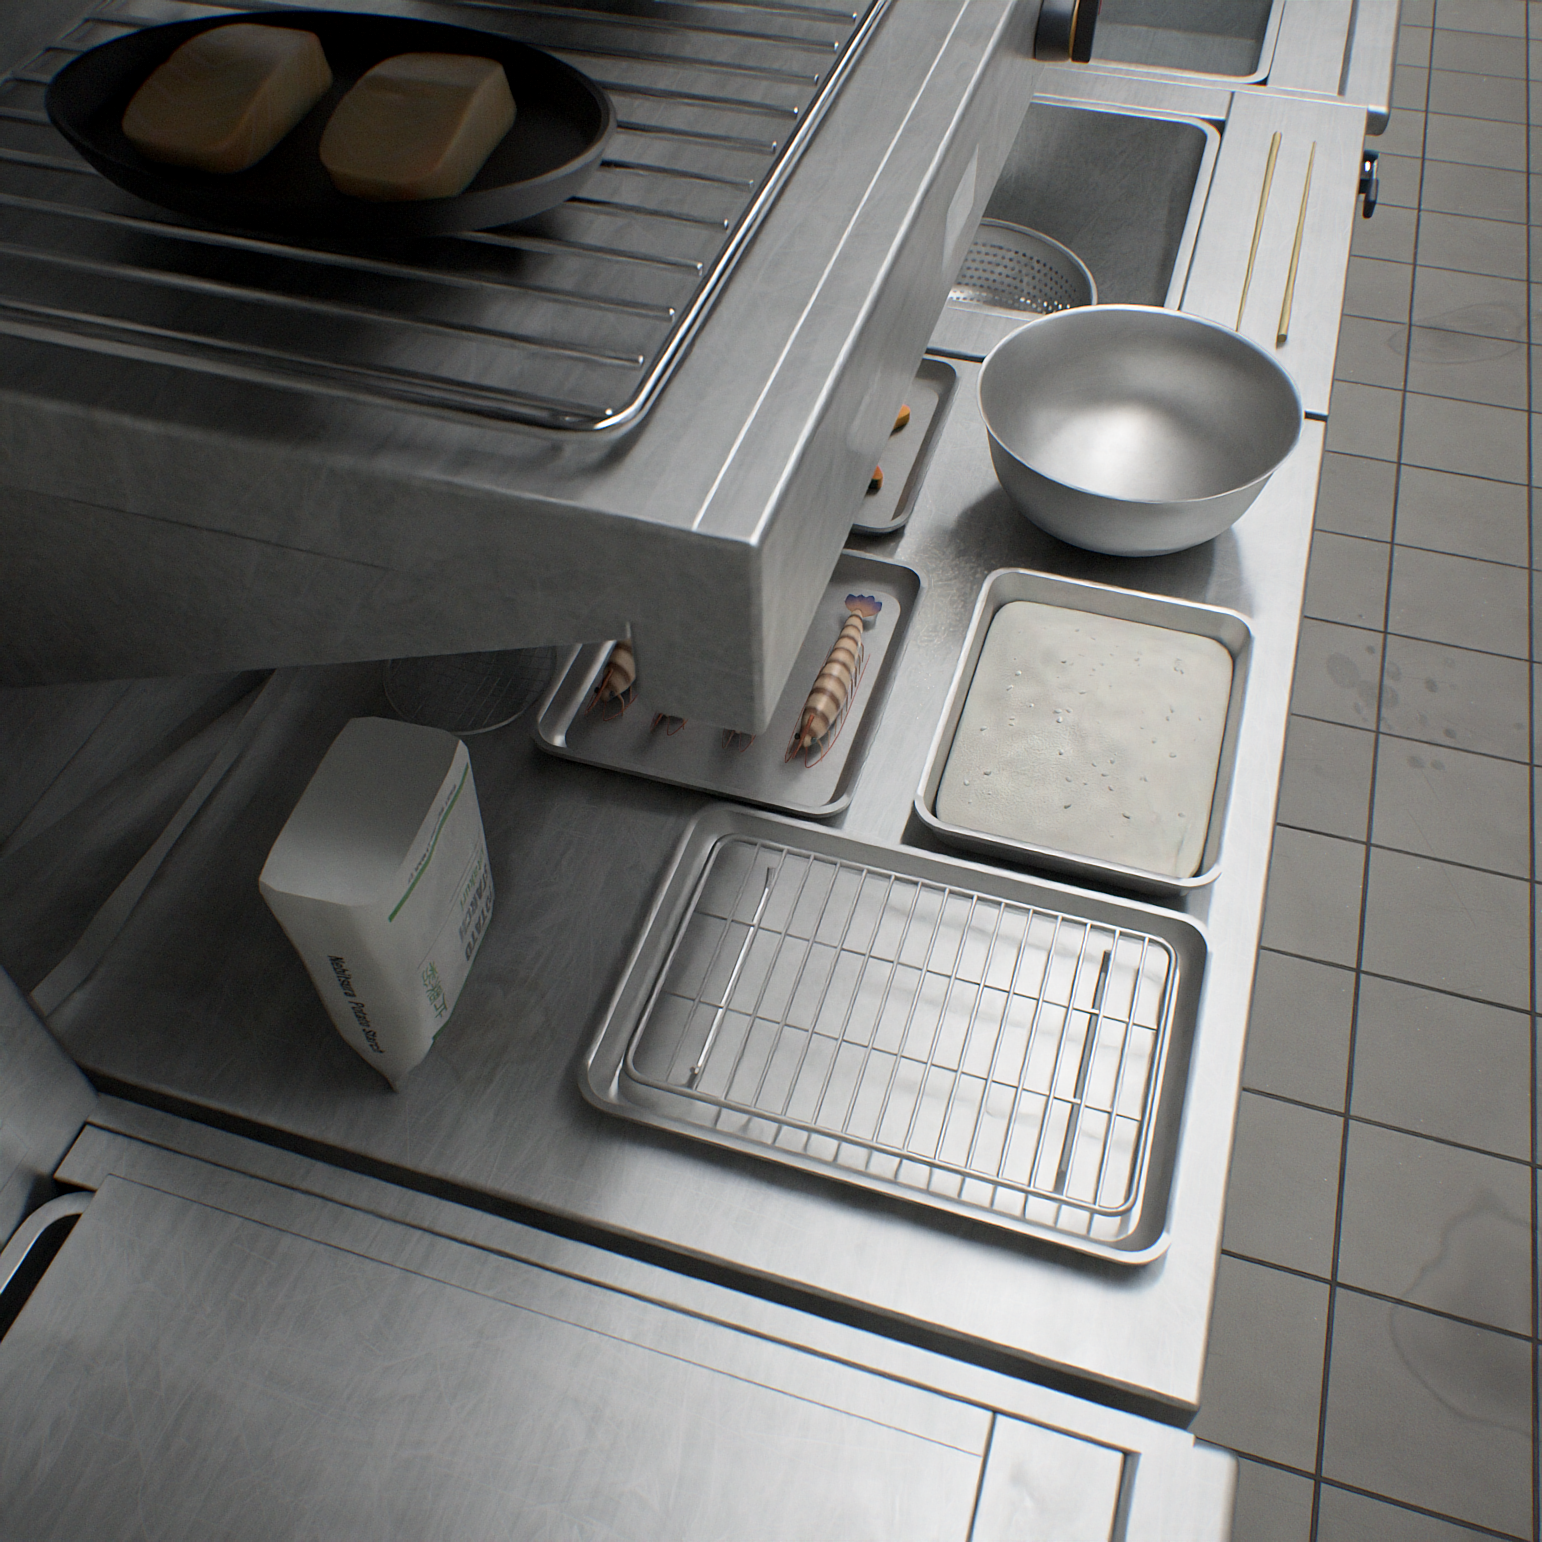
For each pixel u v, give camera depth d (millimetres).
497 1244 749
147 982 846
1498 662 2141
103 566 632
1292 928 1861
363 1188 769
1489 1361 1524
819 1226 748
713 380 533
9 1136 737
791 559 526
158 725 970
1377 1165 1660
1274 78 1505
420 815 690
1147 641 965
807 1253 739
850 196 611
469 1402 697
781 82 643
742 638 512
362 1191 768
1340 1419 1491
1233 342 1067
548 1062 809
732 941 854
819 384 532
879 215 602
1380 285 2748
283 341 553
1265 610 1019
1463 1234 1609
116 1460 683
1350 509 2356
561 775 937
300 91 604
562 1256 744
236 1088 802
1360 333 2654
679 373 536
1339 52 1537
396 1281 734
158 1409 697
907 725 958
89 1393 702
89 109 616
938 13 715
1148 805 874
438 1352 711
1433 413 2506
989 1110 785
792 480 503
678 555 491
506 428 495
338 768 708
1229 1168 764
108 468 549
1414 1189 1642
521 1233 752
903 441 1139
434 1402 697
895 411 657
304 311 540
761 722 544
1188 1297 722
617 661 955
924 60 685
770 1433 685
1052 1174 761
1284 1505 1441
